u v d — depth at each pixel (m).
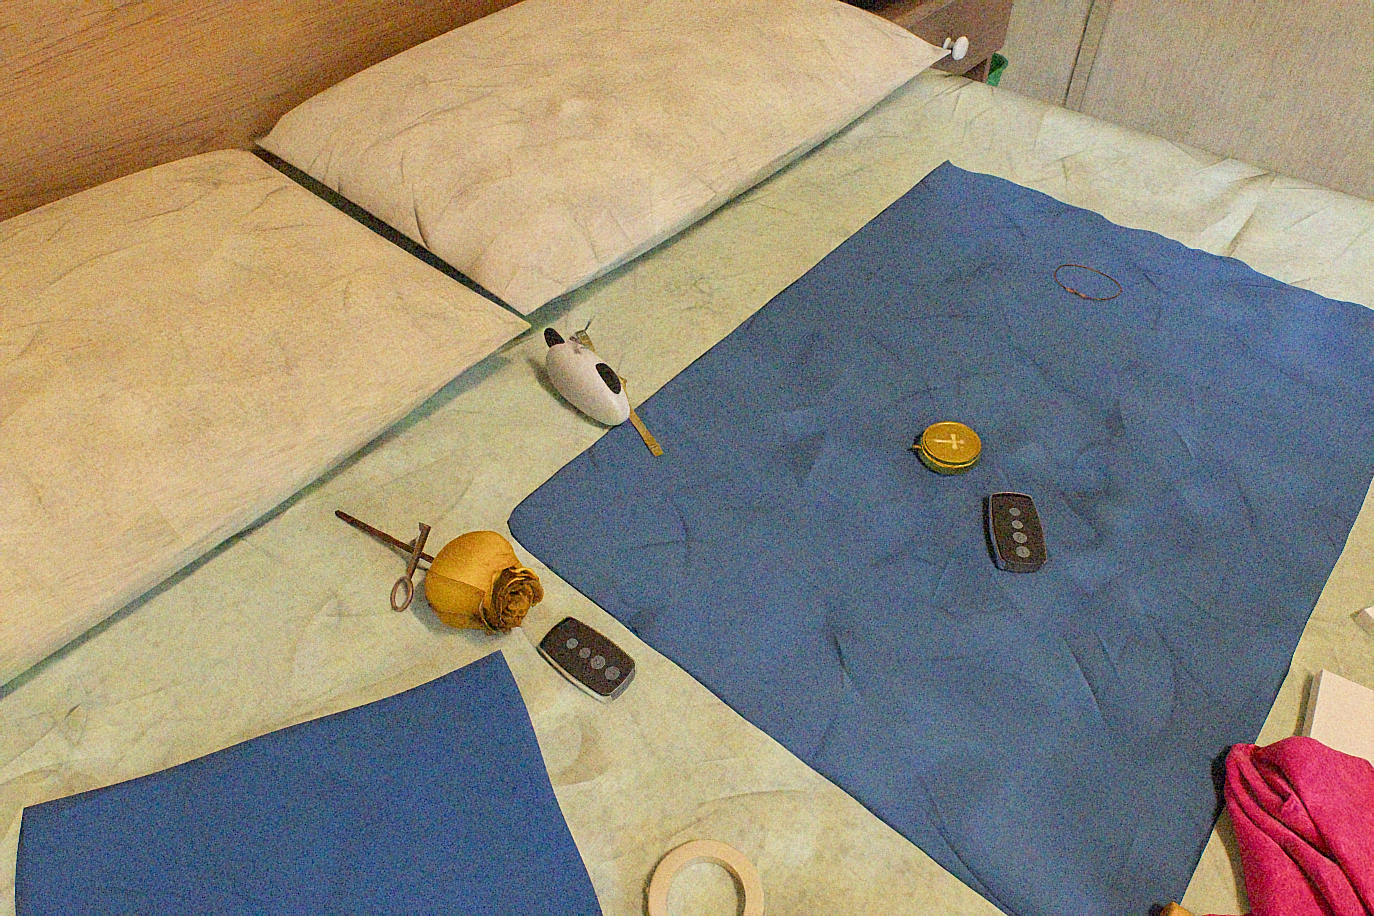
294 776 0.544
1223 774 0.522
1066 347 0.786
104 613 0.585
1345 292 0.817
